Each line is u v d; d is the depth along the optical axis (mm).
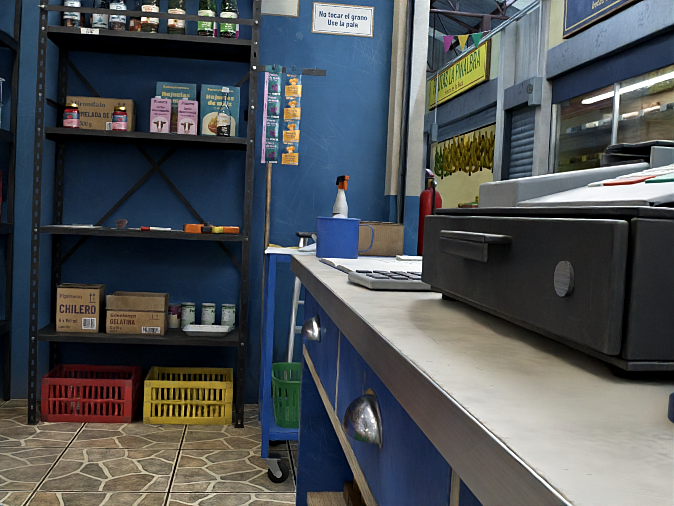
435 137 10885
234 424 3244
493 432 285
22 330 3443
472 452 302
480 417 306
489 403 331
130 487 2444
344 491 1423
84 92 3421
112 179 3461
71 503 2281
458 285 642
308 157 3582
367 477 691
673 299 379
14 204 3406
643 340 378
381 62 3604
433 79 11208
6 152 3387
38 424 3079
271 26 3522
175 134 3093
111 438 2952
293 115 3111
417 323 576
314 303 1250
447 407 340
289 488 2515
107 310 3177
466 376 387
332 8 3552
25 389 3459
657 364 380
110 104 3248
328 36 3562
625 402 343
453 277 658
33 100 3391
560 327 433
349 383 826
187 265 3532
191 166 3508
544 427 295
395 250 2643
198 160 3511
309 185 3590
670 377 406
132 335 3172
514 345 492
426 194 3600
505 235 532
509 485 259
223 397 3226
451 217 674
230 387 3225
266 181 3494
